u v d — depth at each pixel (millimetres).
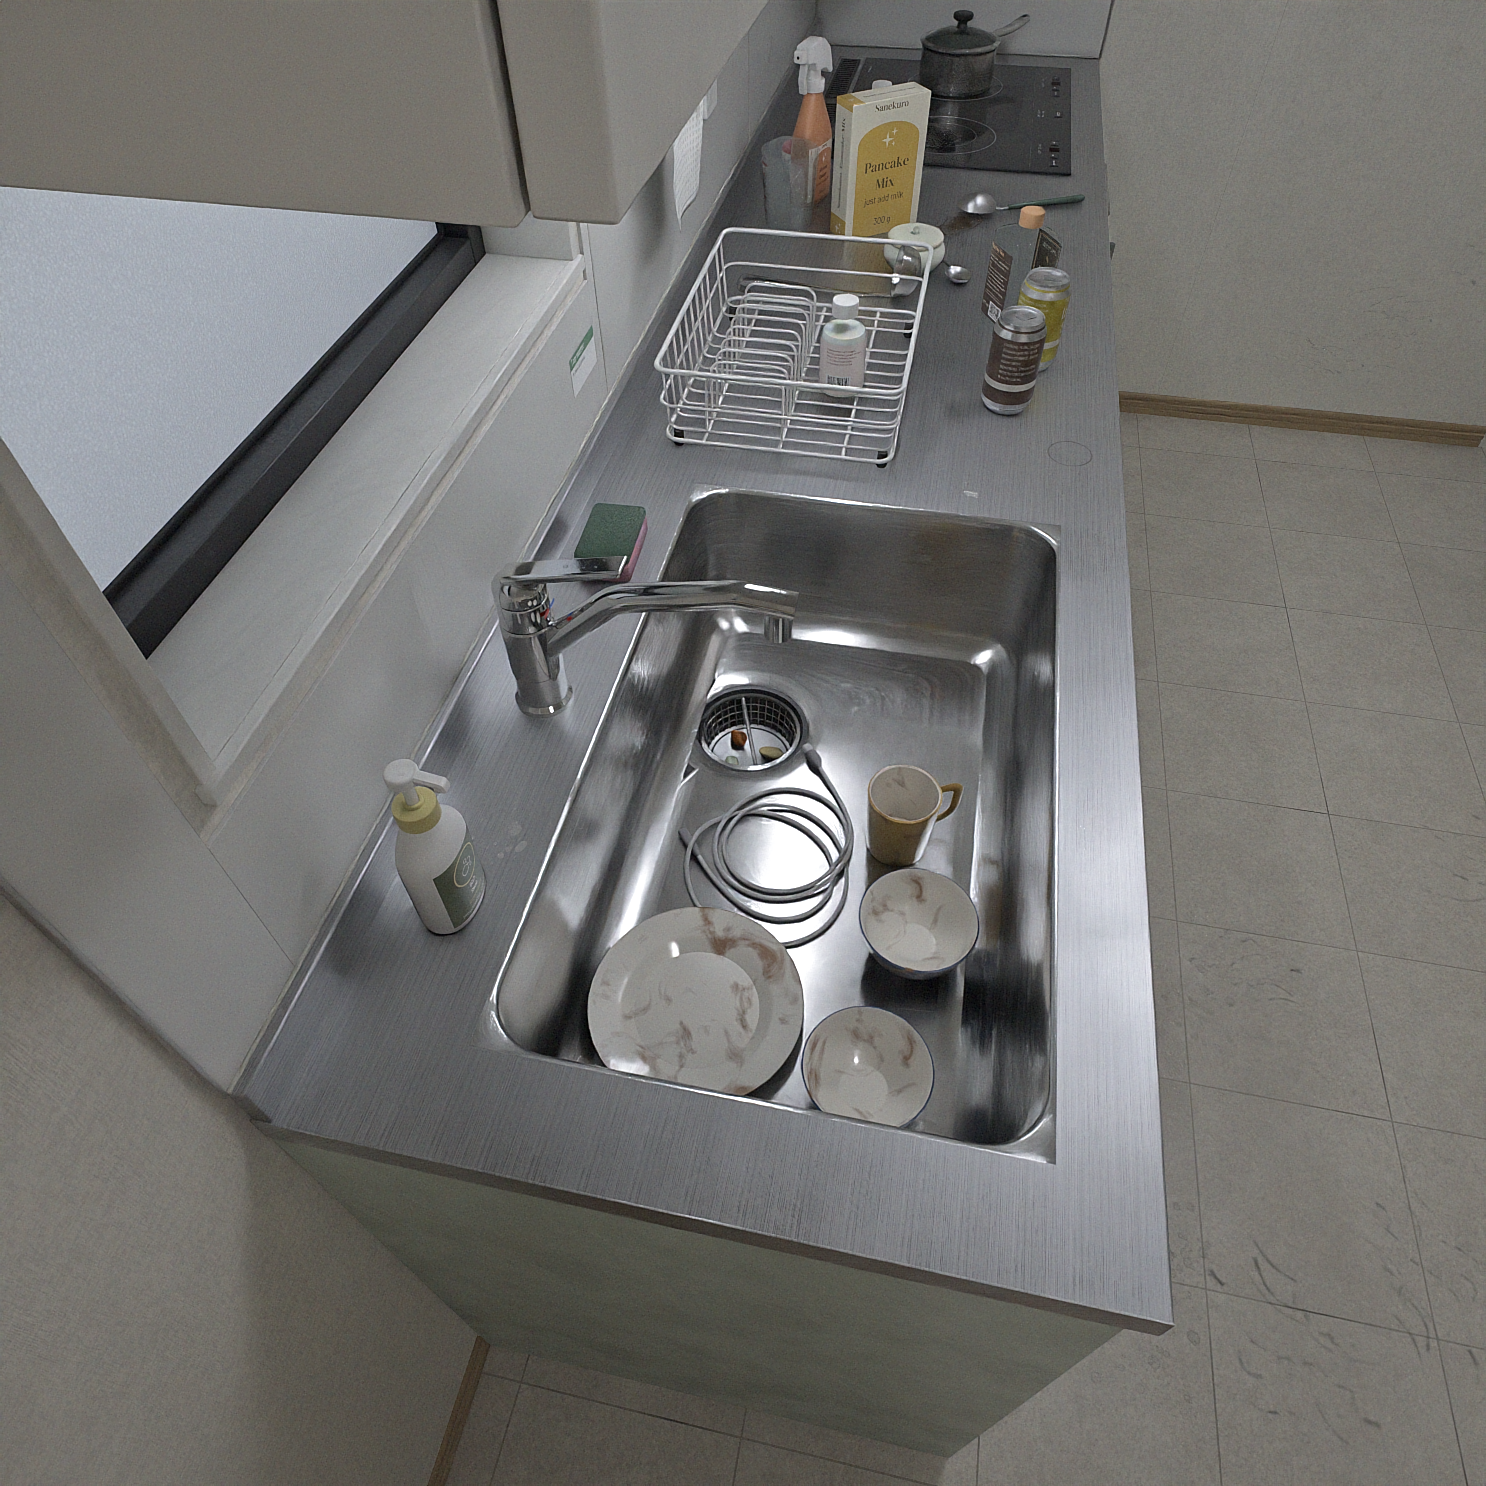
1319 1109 1580
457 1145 721
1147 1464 1288
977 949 1027
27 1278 550
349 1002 794
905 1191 698
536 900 859
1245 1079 1612
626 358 1322
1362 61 2175
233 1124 718
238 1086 700
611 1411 1331
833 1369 1001
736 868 1097
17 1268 542
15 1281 542
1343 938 1774
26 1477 571
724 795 1162
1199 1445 1301
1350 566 2424
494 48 174
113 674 545
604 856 1032
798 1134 724
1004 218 1723
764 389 1375
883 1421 1180
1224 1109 1581
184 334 731
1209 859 1885
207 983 657
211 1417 746
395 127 183
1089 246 1649
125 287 672
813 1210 690
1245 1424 1315
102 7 178
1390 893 1833
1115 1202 692
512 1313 1146
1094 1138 720
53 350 626
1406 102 2213
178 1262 679
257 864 691
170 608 713
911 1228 682
